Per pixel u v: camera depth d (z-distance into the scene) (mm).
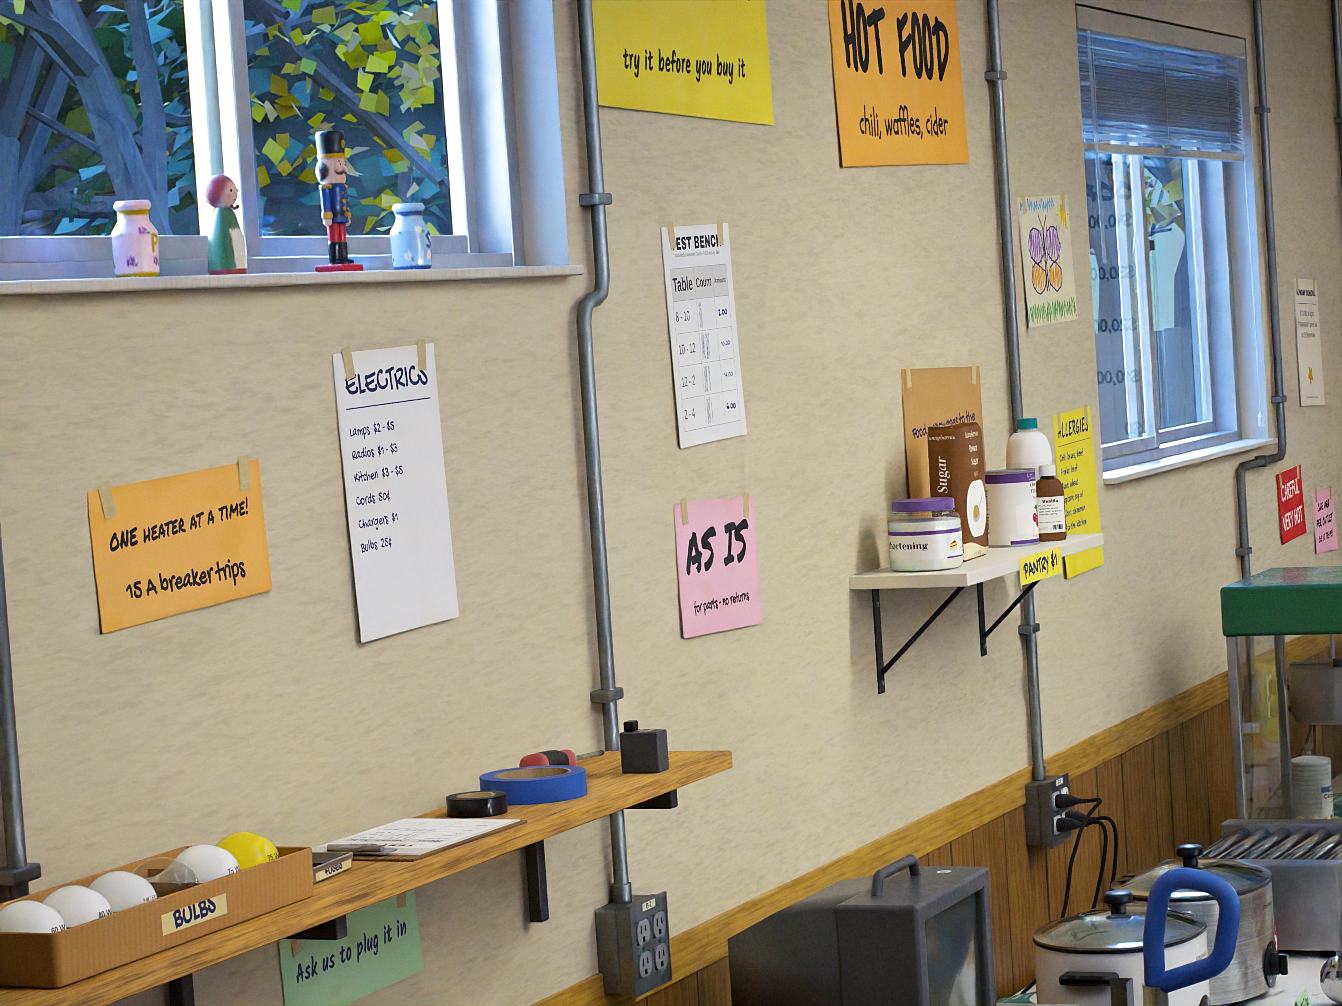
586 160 3976
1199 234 6912
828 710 4623
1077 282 5758
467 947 3628
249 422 3256
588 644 3933
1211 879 4237
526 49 3924
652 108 4147
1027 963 5370
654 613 4106
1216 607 6517
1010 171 5444
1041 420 5545
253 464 3258
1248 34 6922
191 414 3161
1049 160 5639
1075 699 5660
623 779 3571
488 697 3695
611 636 3939
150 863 2937
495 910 3691
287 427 3321
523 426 3798
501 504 3741
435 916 3564
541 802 3429
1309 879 5343
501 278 3762
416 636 3549
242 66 3397
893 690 4859
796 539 4538
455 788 3617
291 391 3331
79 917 2662
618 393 4034
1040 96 5607
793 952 4004
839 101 4739
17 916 2608
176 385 3139
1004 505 5060
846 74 4770
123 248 3089
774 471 4476
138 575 3064
